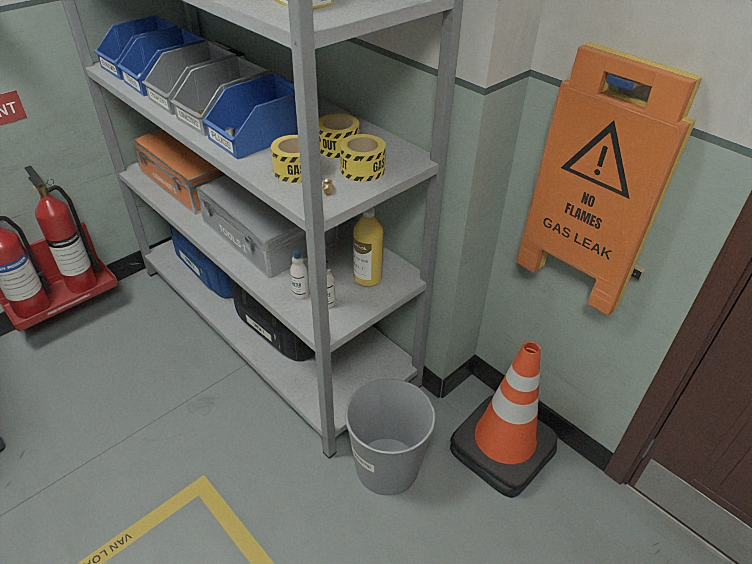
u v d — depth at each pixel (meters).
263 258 1.746
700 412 1.521
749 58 1.078
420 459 1.748
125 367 2.193
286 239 1.747
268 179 1.435
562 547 1.706
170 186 2.080
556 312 1.745
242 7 1.136
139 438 1.961
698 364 1.477
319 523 1.750
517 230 1.712
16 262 2.034
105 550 1.674
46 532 1.710
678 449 1.633
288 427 2.006
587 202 1.410
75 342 2.283
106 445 1.938
